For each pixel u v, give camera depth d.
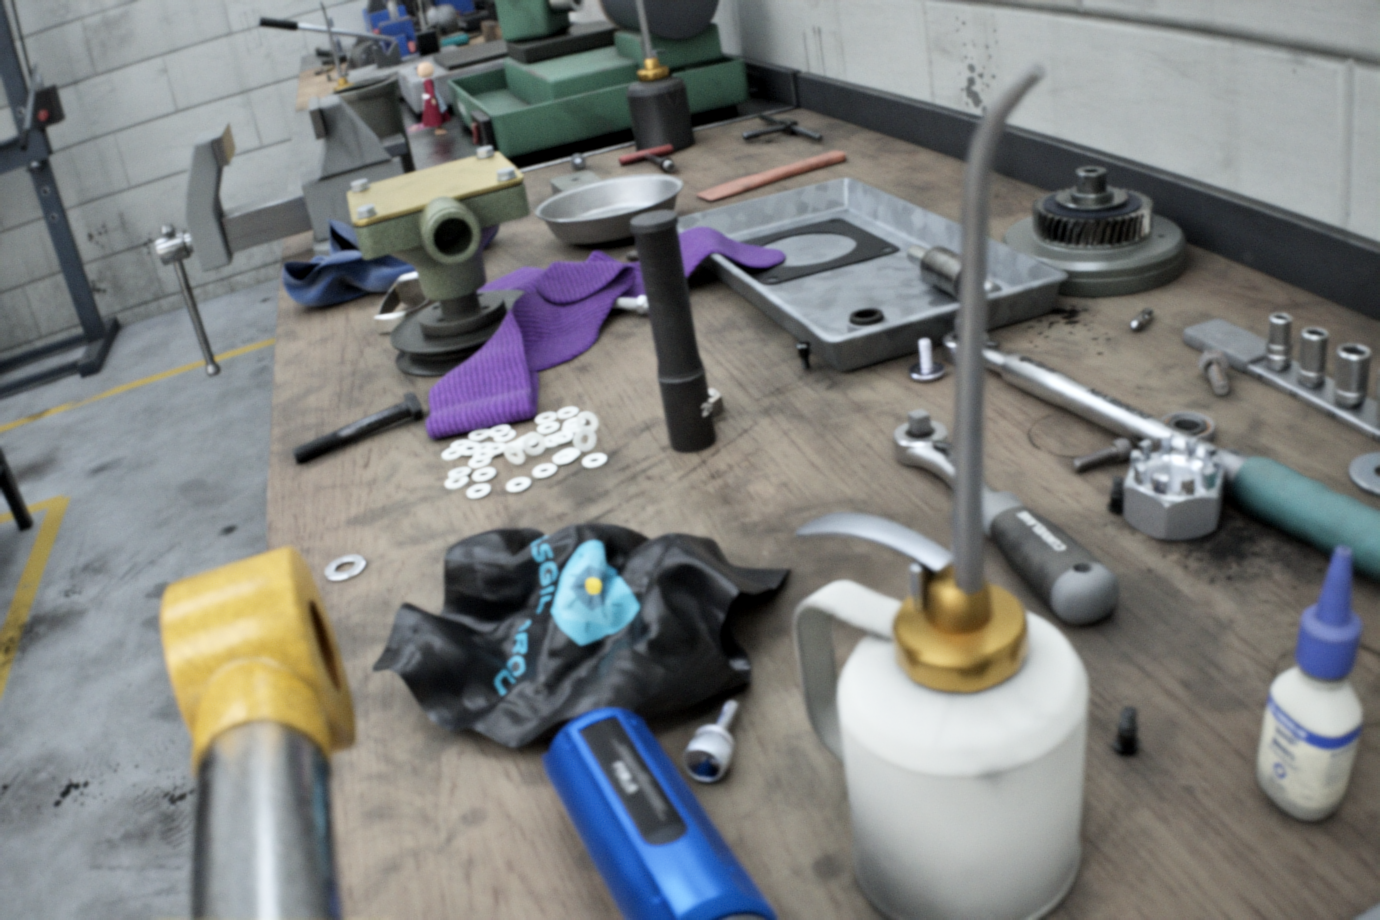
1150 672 0.445
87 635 2.340
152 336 4.322
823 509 0.600
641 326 0.880
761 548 0.576
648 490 0.647
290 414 0.842
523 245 1.141
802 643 0.395
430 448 0.745
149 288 4.527
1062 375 0.650
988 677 0.317
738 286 0.894
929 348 0.711
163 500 2.903
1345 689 0.341
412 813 0.441
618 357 0.831
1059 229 0.811
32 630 2.395
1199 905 0.340
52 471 3.239
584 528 0.529
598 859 0.369
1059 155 1.001
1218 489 0.512
